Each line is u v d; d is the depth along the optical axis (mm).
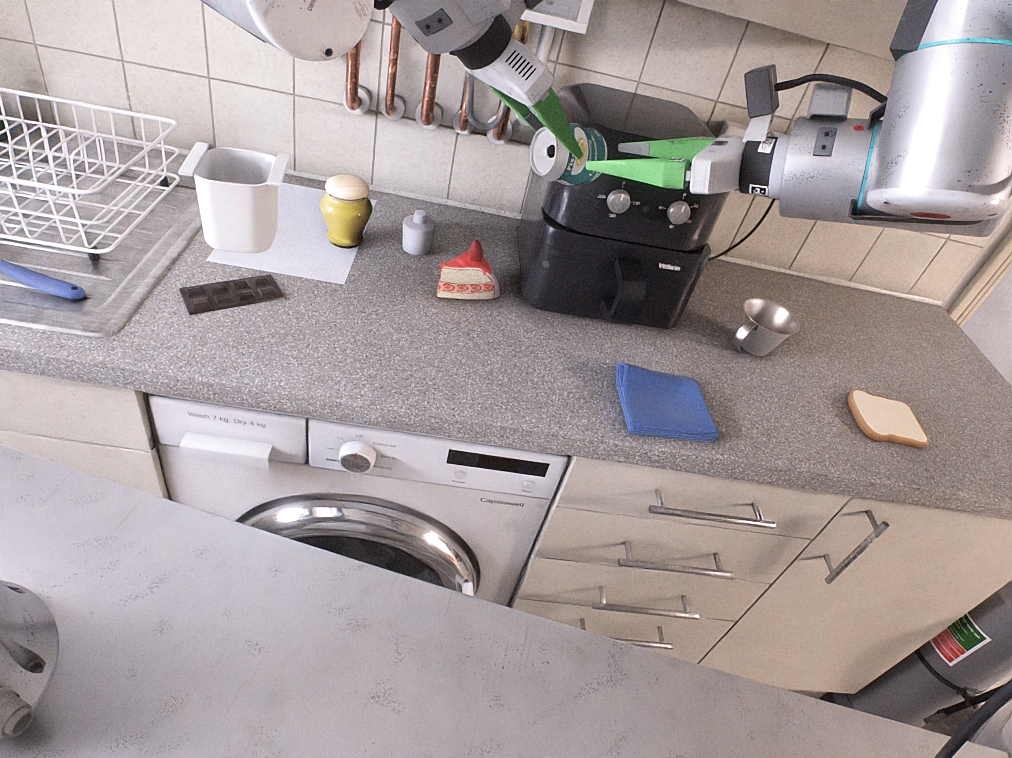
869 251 1311
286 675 505
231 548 576
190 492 965
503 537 1042
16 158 997
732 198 1232
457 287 982
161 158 1128
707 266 1280
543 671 554
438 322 944
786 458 882
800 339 1141
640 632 1240
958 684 1315
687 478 919
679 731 539
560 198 882
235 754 455
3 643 424
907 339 1236
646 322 1006
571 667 562
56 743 434
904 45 468
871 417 980
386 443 882
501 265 1107
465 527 1023
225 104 1110
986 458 989
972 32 429
